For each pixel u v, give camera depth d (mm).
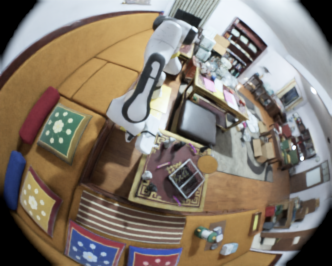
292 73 2315
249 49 2659
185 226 618
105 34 945
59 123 511
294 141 3137
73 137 548
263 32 1854
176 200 557
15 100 204
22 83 232
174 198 561
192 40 379
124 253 363
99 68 1003
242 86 3865
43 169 399
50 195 310
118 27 1077
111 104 390
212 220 701
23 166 260
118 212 526
